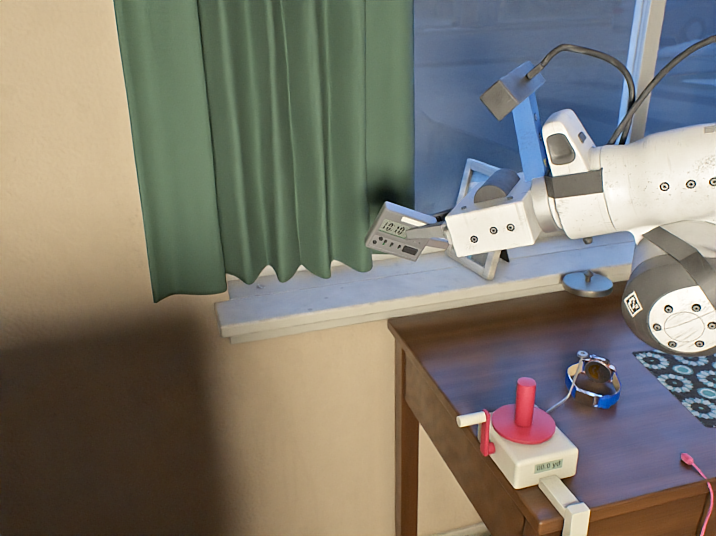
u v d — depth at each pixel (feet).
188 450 4.189
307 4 3.042
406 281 4.060
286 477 4.500
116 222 3.522
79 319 3.663
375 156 3.668
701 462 2.898
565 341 3.877
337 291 3.948
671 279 1.861
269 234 3.624
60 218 3.432
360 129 3.330
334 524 4.788
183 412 4.076
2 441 3.802
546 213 2.200
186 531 4.423
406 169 3.676
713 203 1.959
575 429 3.119
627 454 2.951
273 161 3.291
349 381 4.354
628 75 2.198
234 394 4.134
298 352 4.156
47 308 3.589
